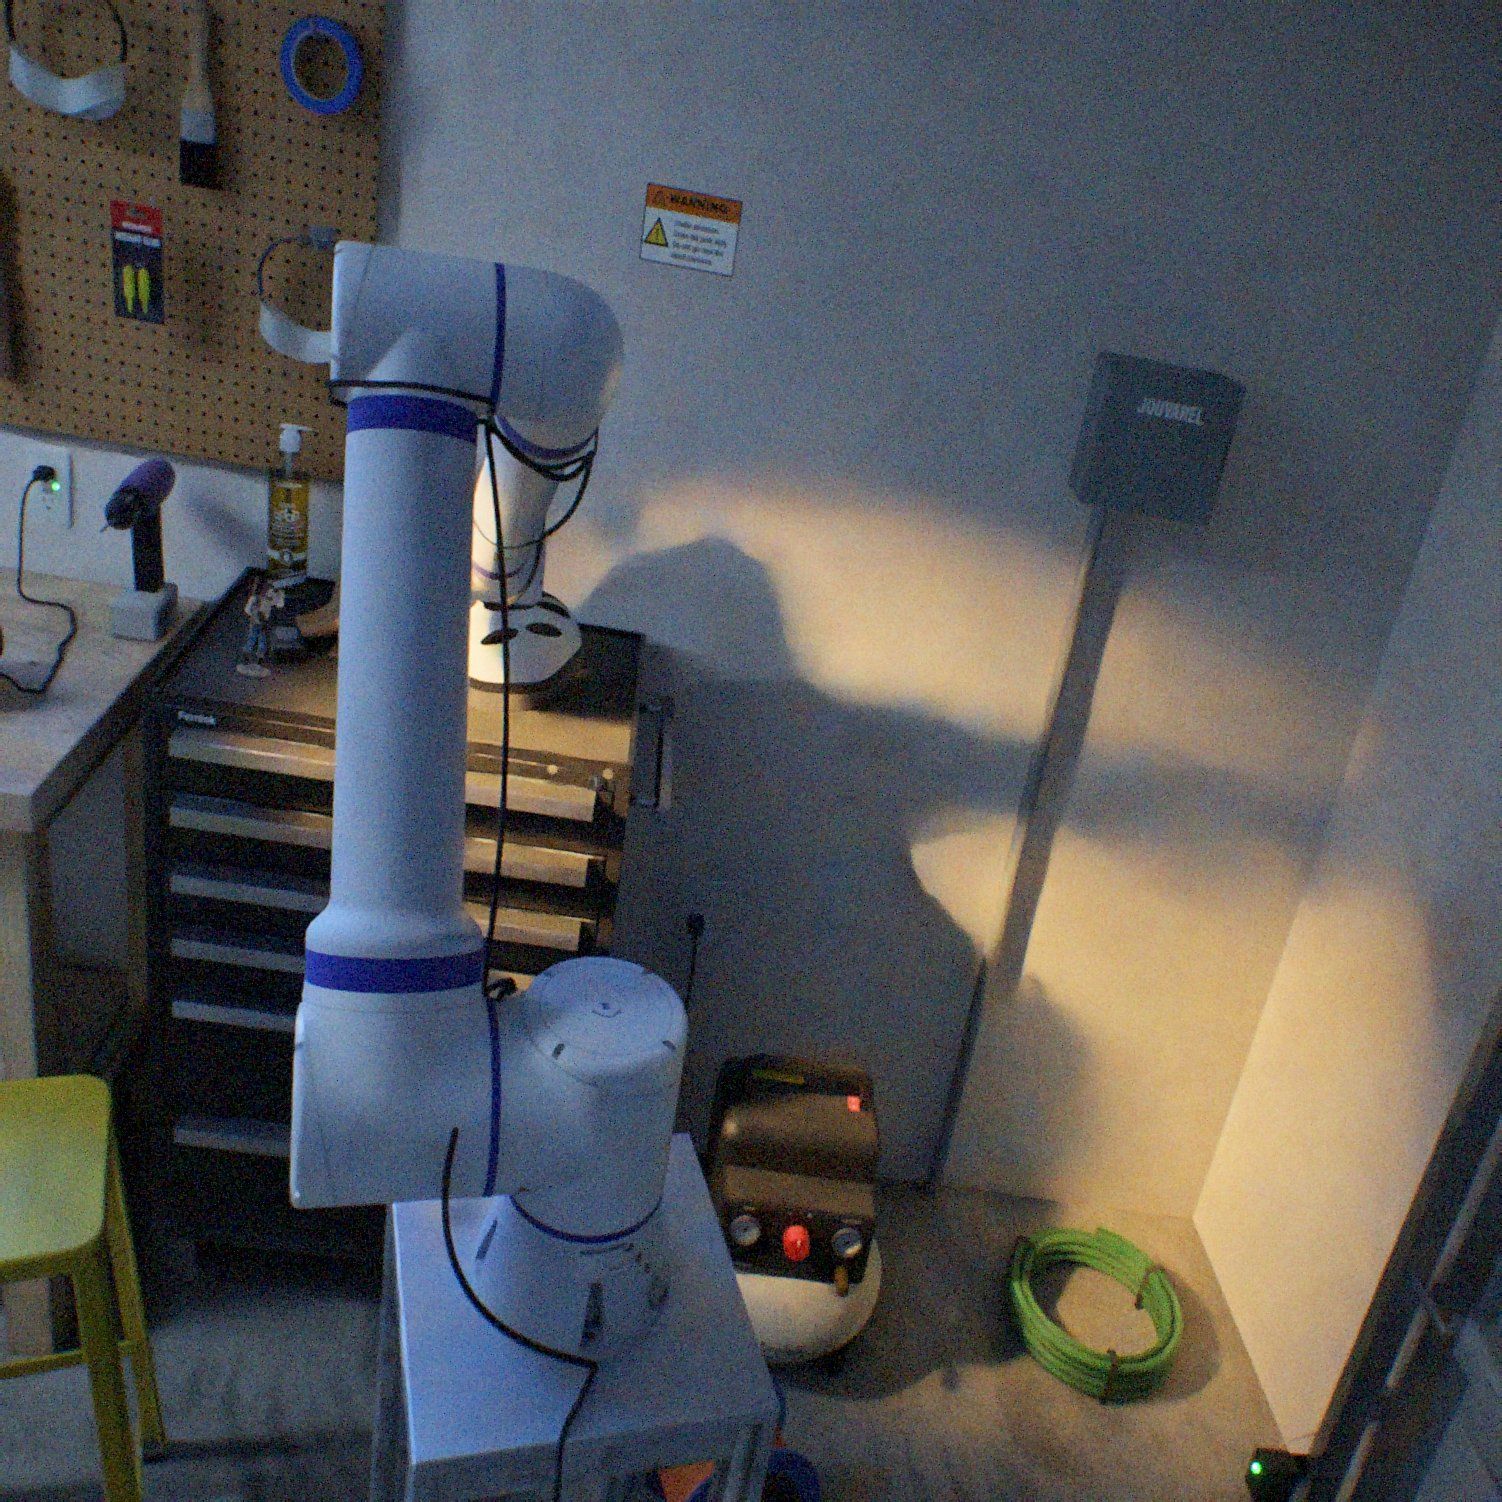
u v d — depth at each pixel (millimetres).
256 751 1799
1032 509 2235
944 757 2399
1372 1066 2236
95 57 1927
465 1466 1159
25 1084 1616
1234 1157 2663
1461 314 2136
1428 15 1975
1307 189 2060
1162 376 2067
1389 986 2215
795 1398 2254
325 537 2221
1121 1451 2281
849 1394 2280
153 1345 2122
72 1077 1639
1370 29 1980
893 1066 2644
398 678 1151
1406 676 2274
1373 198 2068
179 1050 2011
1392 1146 2155
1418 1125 2095
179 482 2181
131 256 1970
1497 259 2106
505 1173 1172
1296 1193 2421
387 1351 1484
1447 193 2068
